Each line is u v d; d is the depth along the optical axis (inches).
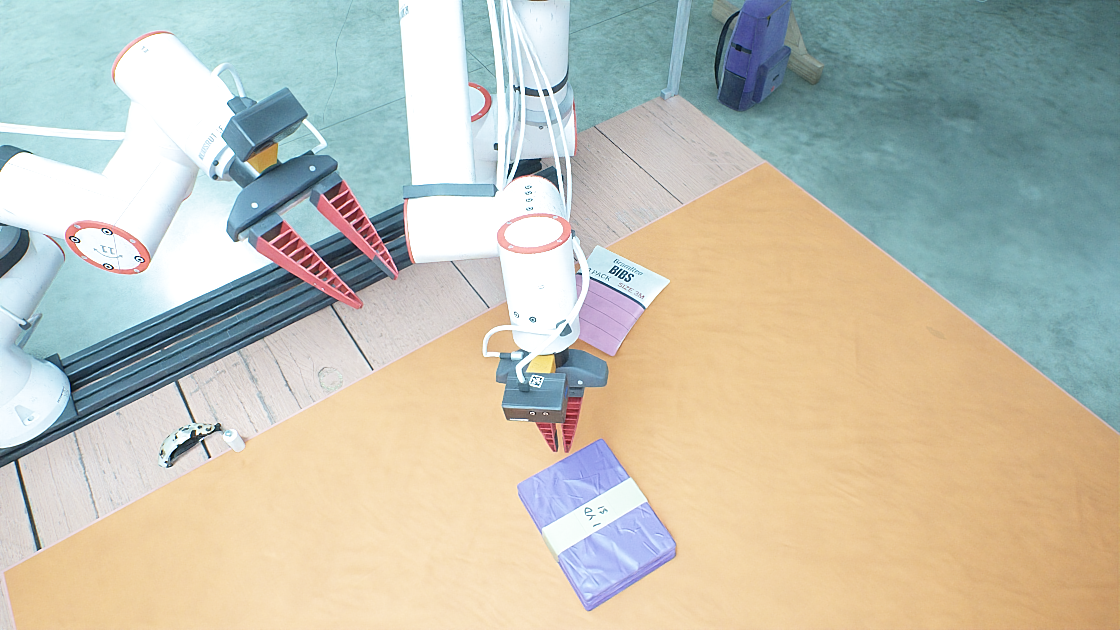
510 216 31.82
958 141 110.83
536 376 30.69
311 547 39.81
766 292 50.83
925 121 113.78
